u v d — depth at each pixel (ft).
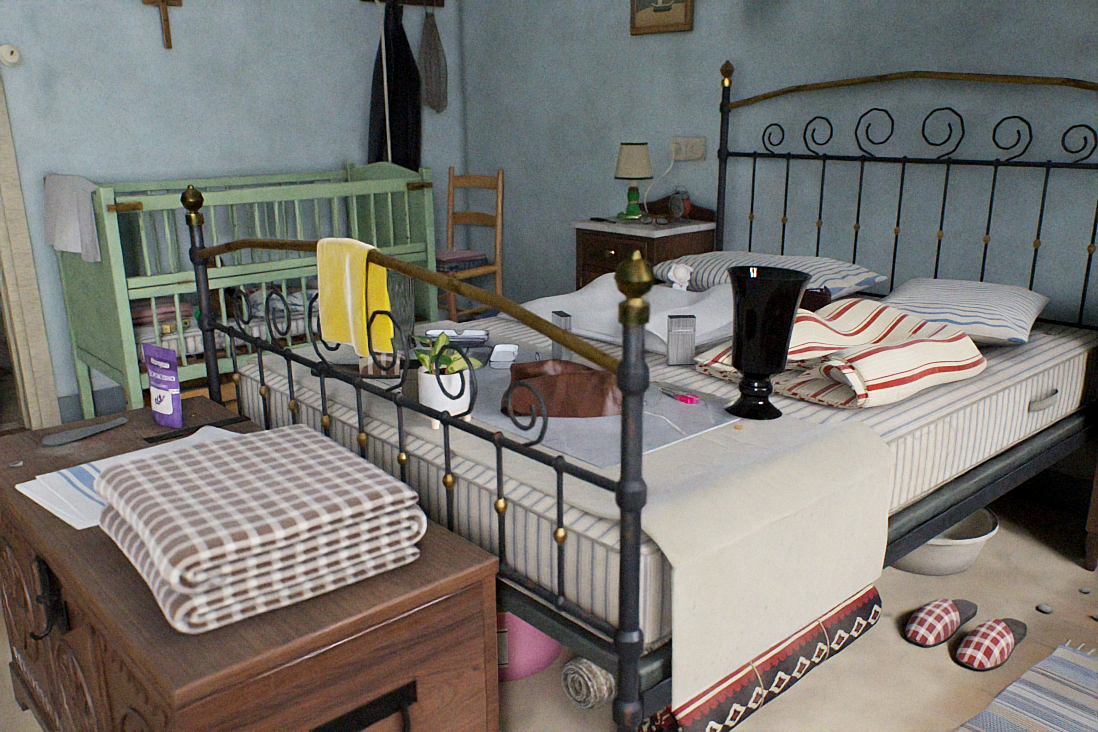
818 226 10.202
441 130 14.576
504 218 14.535
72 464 5.465
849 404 6.055
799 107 10.305
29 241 11.044
